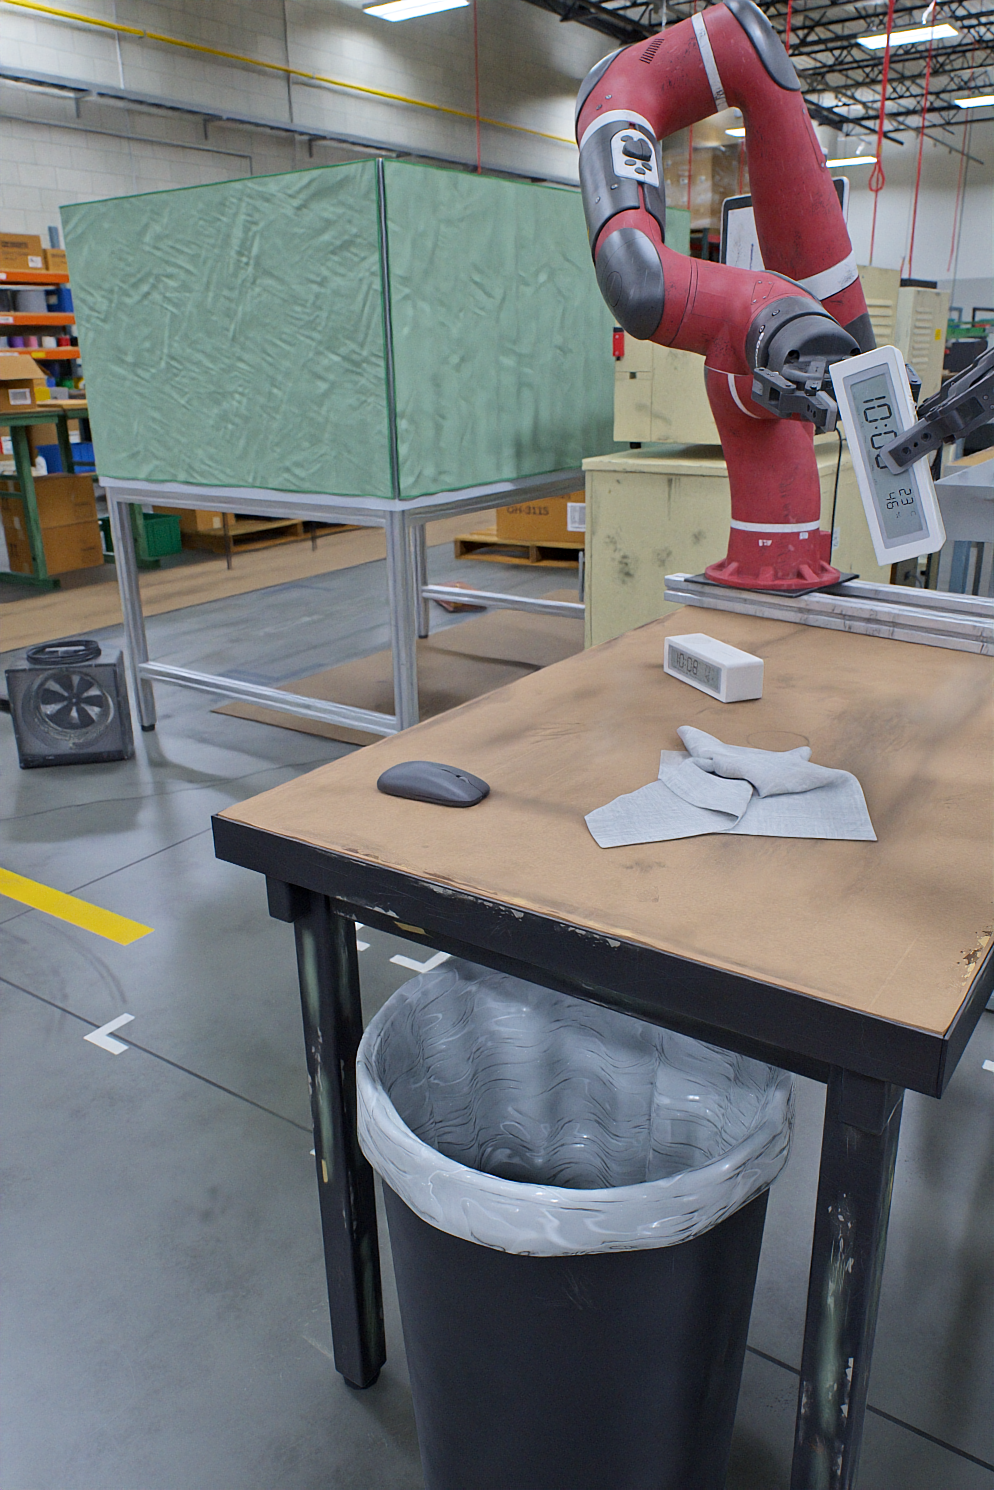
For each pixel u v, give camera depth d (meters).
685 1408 0.946
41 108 10.506
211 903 2.410
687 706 1.305
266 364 2.721
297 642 4.555
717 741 1.139
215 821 1.029
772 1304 1.376
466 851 0.942
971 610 1.612
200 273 2.780
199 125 11.971
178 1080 1.826
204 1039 1.933
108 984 2.109
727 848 0.937
